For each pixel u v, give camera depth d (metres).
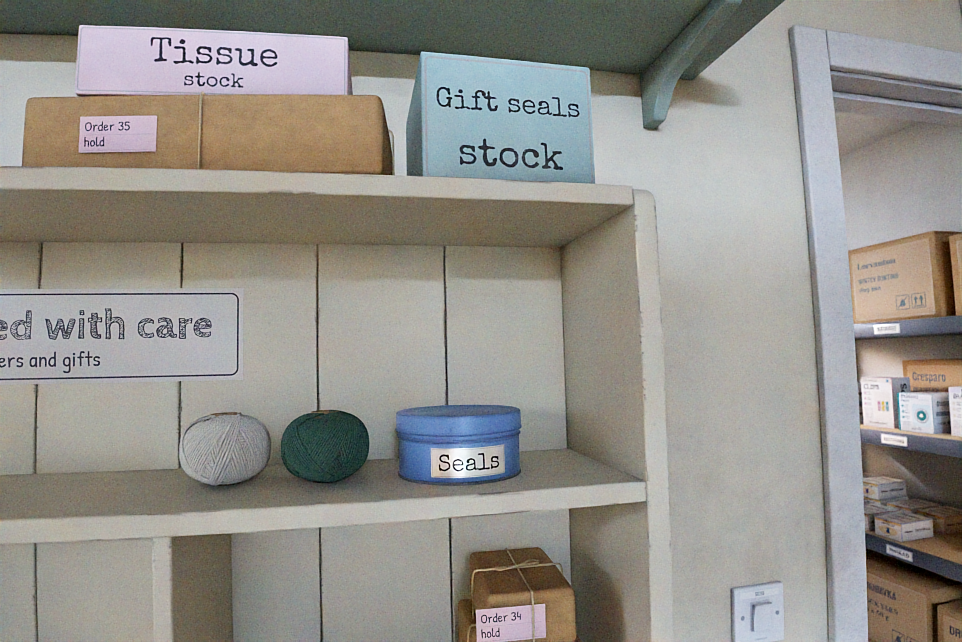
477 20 0.665
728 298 0.807
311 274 0.604
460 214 0.500
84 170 0.395
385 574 0.595
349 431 0.474
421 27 0.677
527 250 0.655
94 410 0.551
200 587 0.457
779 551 0.792
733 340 0.803
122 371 0.559
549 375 0.648
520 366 0.642
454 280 0.635
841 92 0.940
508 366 0.639
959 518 1.827
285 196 0.431
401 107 0.733
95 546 0.541
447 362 0.627
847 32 0.894
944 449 1.603
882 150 2.269
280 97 0.437
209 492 0.453
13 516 0.376
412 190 0.442
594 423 0.570
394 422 0.609
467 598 0.609
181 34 0.438
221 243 0.588
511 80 0.485
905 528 1.776
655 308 0.475
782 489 0.800
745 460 0.792
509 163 0.479
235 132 0.431
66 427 0.544
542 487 0.450
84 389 0.551
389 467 0.552
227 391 0.578
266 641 0.565
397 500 0.421
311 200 0.444
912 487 2.147
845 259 0.835
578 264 0.609
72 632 0.530
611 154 0.788
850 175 2.436
